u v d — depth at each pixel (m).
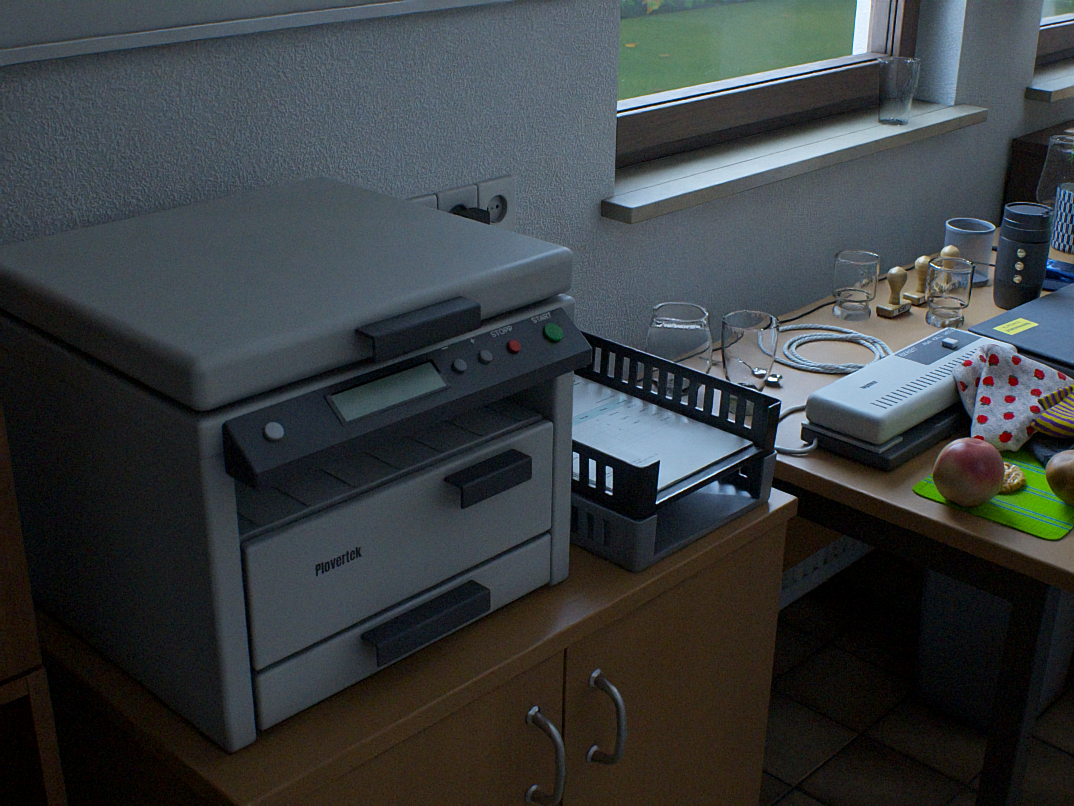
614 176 2.030
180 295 1.192
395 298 1.194
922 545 1.630
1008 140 2.929
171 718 1.251
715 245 2.263
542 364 1.285
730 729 1.732
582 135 1.954
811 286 2.516
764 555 1.665
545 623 1.407
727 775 1.762
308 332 1.126
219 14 1.467
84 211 1.433
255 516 1.186
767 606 1.708
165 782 1.248
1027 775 2.312
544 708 1.426
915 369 1.811
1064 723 2.446
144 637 1.251
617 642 1.489
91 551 1.280
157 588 1.203
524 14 1.806
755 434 1.648
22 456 1.334
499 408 1.403
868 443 1.695
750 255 2.344
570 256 1.332
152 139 1.466
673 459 1.595
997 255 2.229
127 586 1.246
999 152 2.914
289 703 1.225
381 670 1.319
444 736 1.320
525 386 1.274
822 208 2.467
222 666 1.161
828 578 2.624
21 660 1.136
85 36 1.365
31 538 1.376
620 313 2.133
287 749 1.213
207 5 1.453
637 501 1.463
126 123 1.439
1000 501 1.616
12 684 1.137
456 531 1.321
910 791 2.274
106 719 1.304
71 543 1.308
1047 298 2.198
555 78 1.882
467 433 1.347
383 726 1.246
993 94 2.820
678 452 1.612
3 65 1.308
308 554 1.190
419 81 1.710
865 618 2.761
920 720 2.453
